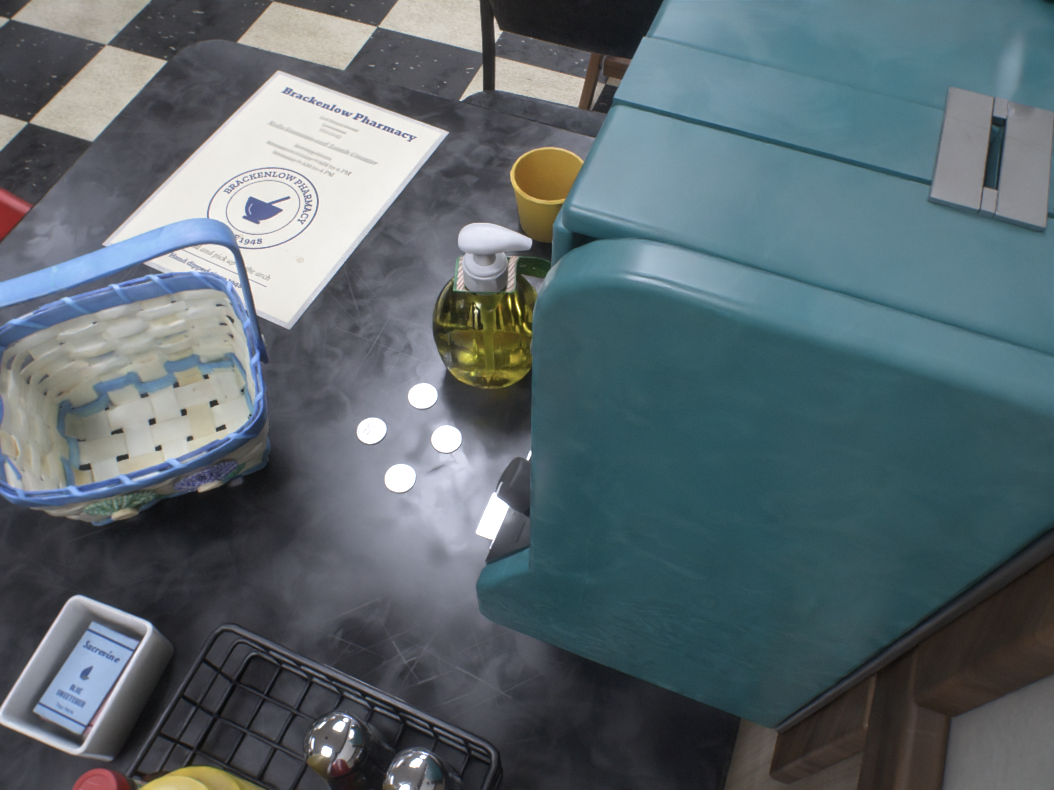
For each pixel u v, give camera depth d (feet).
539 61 6.810
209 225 1.650
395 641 1.974
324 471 2.202
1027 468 0.643
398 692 1.914
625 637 1.365
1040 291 0.636
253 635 1.737
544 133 2.863
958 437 0.644
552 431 0.880
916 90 0.754
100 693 1.805
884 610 0.936
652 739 1.862
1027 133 0.716
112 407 2.241
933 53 0.782
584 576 1.202
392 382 2.345
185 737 1.861
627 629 1.327
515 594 1.394
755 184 0.692
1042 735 0.758
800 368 0.647
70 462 2.136
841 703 1.218
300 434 2.259
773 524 0.867
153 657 1.855
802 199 0.684
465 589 2.039
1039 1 0.825
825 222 0.671
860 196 0.686
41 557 2.077
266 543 2.099
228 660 1.949
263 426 1.913
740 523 0.892
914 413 0.640
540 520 1.091
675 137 0.721
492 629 1.989
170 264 2.556
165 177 2.754
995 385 0.592
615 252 0.660
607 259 0.659
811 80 0.760
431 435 2.258
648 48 0.783
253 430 1.882
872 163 0.706
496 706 1.898
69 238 2.618
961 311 0.626
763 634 1.130
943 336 0.610
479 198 2.706
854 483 0.749
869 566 0.865
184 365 2.254
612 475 0.911
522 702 1.903
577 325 0.709
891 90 0.754
